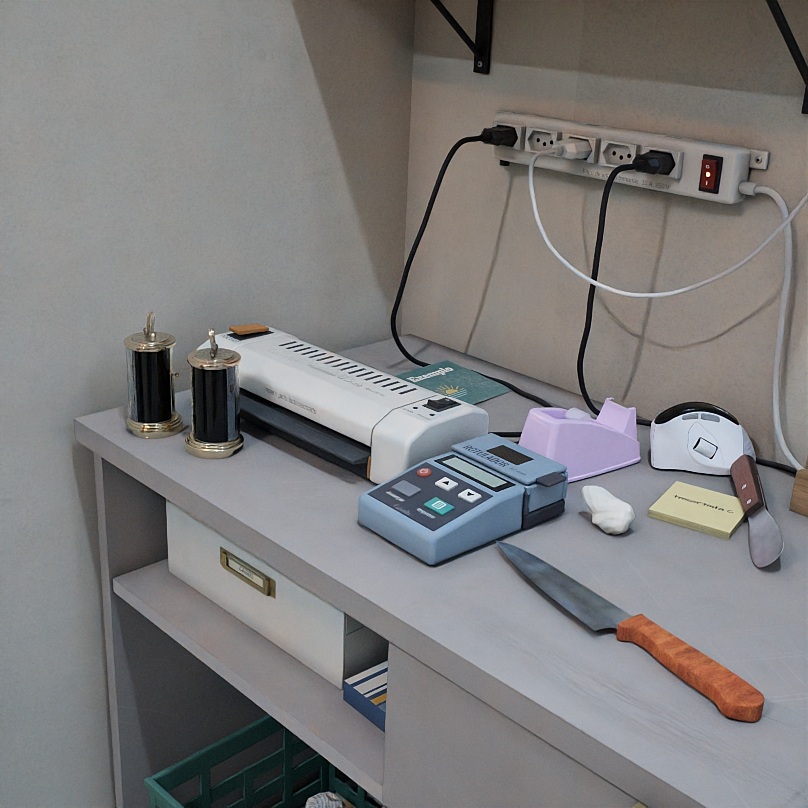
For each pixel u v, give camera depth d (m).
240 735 1.399
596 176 1.191
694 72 1.111
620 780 0.709
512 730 0.778
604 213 1.078
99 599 1.296
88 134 1.117
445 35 1.340
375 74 1.353
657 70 1.141
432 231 1.431
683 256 1.167
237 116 1.233
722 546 0.971
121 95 1.129
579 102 1.220
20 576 1.213
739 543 0.977
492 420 1.223
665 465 1.111
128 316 1.211
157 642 1.327
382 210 1.428
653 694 0.765
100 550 1.249
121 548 1.249
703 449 1.095
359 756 0.986
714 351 1.165
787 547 0.974
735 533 0.995
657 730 0.728
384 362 1.388
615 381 1.269
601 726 0.730
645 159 1.096
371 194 1.406
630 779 0.703
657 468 1.117
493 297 1.379
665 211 1.171
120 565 1.255
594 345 1.280
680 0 1.104
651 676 0.785
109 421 1.174
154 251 1.210
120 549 1.249
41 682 1.273
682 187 1.117
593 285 1.114
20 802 1.303
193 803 1.374
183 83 1.174
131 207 1.175
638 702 0.756
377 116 1.375
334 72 1.309
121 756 1.340
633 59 1.158
